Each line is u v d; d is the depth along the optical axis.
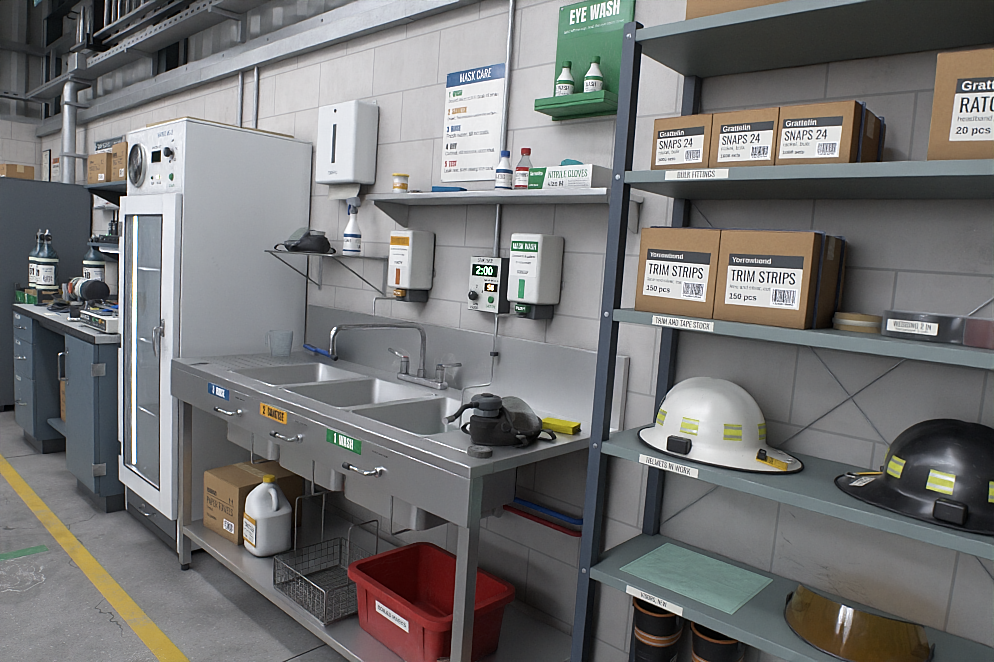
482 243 2.415
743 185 1.492
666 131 1.578
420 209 2.634
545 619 2.280
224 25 4.058
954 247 1.451
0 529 3.022
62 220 5.147
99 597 2.523
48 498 3.433
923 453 1.277
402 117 2.688
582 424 2.060
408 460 1.708
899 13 1.272
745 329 1.417
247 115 3.540
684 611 1.534
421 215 2.631
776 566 1.743
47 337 4.058
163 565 2.825
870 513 1.263
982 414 1.426
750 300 1.447
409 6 2.558
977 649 1.400
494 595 2.072
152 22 4.211
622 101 1.595
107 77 5.428
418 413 2.245
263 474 2.768
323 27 2.950
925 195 1.416
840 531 1.633
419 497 1.685
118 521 3.228
